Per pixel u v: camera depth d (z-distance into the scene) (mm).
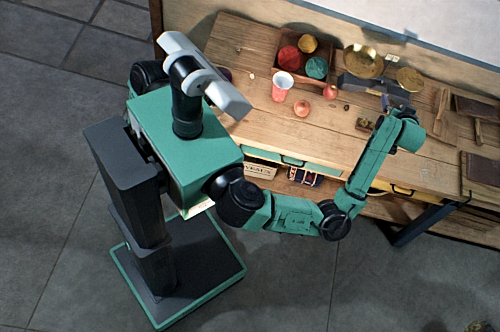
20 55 2296
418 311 2318
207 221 1951
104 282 1941
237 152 988
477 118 1939
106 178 963
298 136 1652
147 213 1015
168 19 1917
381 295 2297
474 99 2028
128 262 1780
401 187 1834
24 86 2229
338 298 2222
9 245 1896
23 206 1981
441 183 1754
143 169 883
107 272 1962
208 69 817
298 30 1874
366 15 1758
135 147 900
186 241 1886
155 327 1707
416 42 1848
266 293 2128
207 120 1001
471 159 1815
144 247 1210
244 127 1601
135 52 2509
